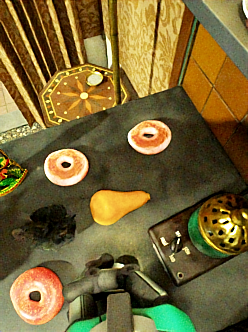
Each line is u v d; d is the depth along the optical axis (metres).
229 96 0.461
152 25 0.717
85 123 0.589
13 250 0.465
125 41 0.990
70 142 0.566
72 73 1.118
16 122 1.683
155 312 0.151
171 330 0.140
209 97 0.526
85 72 1.119
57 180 0.498
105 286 0.208
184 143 0.561
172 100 0.615
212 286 0.433
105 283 0.208
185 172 0.529
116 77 0.710
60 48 1.167
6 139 1.635
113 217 0.437
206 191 0.510
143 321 0.140
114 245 0.466
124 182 0.522
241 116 0.448
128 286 0.198
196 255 0.422
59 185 0.521
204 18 0.233
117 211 0.439
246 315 0.413
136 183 0.520
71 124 0.588
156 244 0.434
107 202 0.435
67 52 1.174
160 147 0.527
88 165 0.521
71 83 1.092
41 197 0.510
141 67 0.934
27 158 0.550
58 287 0.416
